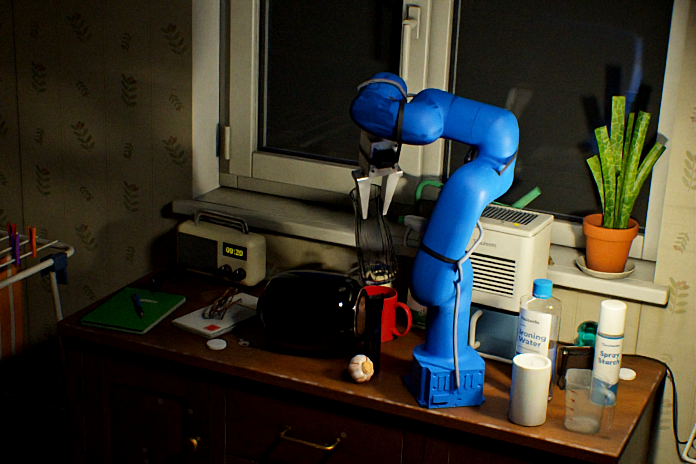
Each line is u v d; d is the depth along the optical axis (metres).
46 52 2.967
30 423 3.342
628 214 2.504
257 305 2.476
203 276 2.872
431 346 2.288
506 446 2.230
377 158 2.286
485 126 2.116
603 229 2.464
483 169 2.092
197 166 2.905
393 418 2.314
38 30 2.958
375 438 2.345
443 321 2.259
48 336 3.225
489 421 2.227
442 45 2.668
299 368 2.409
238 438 2.484
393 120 2.142
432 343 2.285
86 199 3.043
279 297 2.412
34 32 2.965
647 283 2.490
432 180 2.643
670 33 2.459
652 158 2.474
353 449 2.374
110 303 2.657
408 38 2.621
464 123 2.131
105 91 2.927
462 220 2.079
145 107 2.892
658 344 2.527
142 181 2.956
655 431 2.584
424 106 2.135
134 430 2.597
